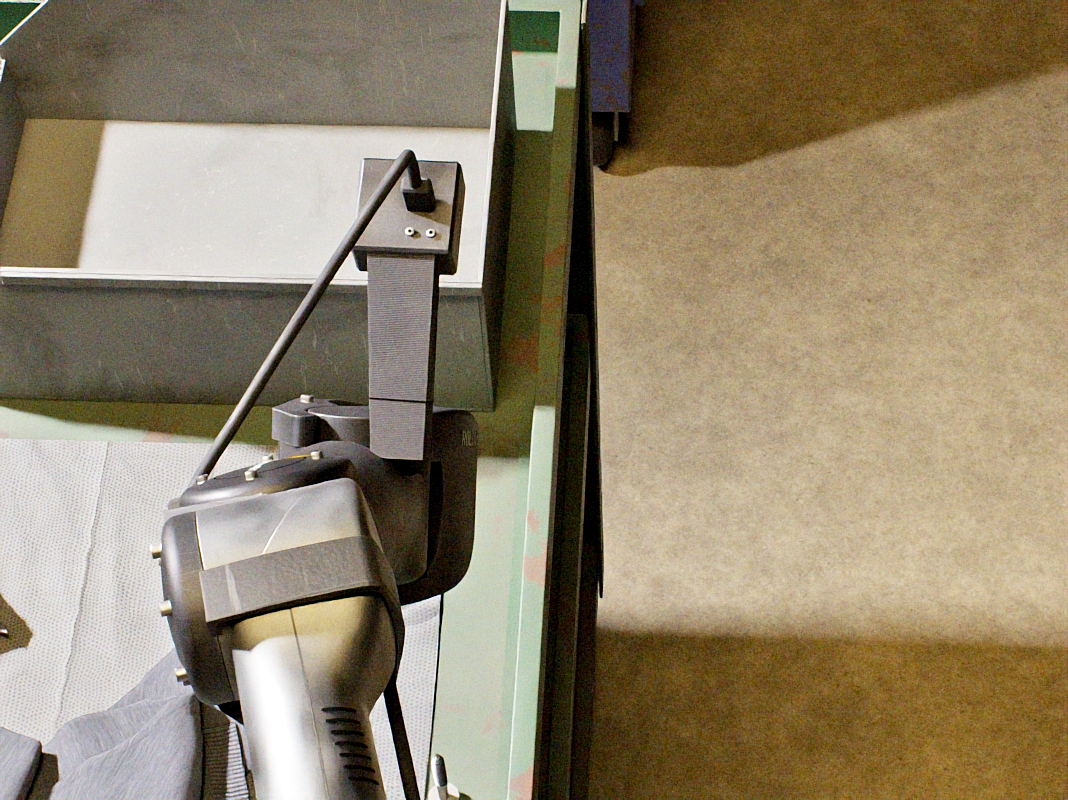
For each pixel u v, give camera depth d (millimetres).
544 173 1401
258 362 1282
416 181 950
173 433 1310
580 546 1613
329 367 1282
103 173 1408
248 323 1252
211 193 1397
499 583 1251
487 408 1307
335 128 1421
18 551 1271
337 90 1396
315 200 1391
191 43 1369
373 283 971
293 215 1386
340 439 1004
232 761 1193
